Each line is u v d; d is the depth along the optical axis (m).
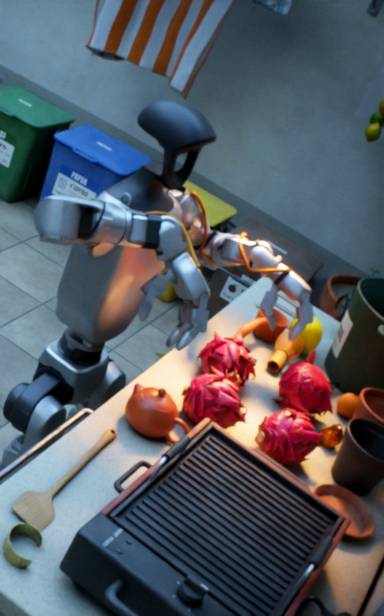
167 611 1.101
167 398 1.513
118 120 4.139
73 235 1.389
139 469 1.450
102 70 4.097
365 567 1.420
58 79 4.244
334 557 1.417
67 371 1.806
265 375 1.820
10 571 1.192
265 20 3.585
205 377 1.579
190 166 1.615
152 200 1.621
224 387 1.556
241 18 3.640
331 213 3.706
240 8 3.627
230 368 1.672
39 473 1.369
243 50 3.685
